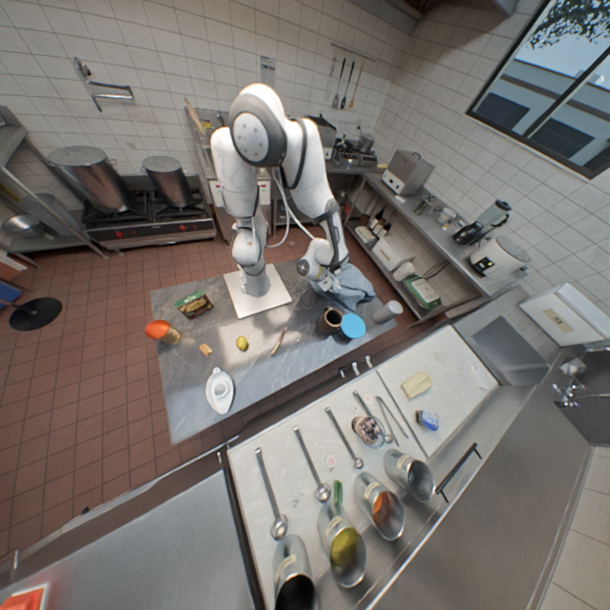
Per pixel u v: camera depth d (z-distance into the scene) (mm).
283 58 1361
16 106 1025
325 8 1220
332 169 1759
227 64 1273
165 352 677
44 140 1194
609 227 984
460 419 709
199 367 677
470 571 380
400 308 856
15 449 899
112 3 894
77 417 1032
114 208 1371
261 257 611
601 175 956
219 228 2142
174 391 620
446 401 737
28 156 1218
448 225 1682
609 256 1012
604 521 442
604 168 954
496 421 643
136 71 1130
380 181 1870
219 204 1505
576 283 1155
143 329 1375
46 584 320
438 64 1427
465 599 354
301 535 448
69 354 1180
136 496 779
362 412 642
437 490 457
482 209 1484
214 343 736
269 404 1311
